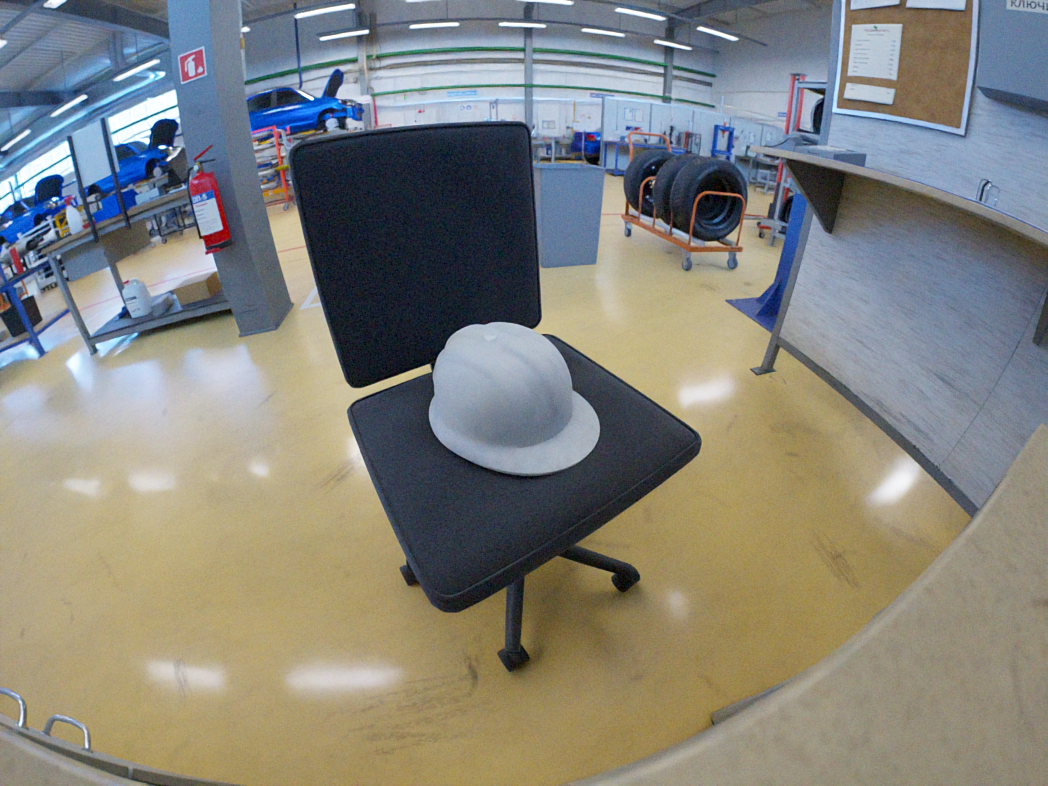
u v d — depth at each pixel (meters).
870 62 0.665
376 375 0.653
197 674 0.510
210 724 0.430
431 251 0.618
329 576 0.787
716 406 1.326
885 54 0.607
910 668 0.063
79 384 1.435
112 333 1.763
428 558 0.402
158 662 0.497
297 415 1.285
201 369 1.556
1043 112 0.277
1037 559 0.071
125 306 1.954
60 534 0.668
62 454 0.965
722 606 0.728
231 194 1.424
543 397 0.494
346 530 0.903
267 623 0.658
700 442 0.564
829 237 1.058
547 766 0.477
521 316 0.787
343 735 0.490
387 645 0.665
